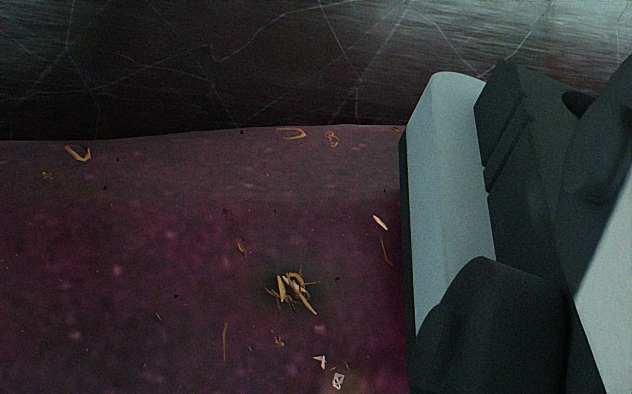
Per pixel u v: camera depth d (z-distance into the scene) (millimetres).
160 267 101
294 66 146
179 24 139
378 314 105
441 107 107
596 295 58
